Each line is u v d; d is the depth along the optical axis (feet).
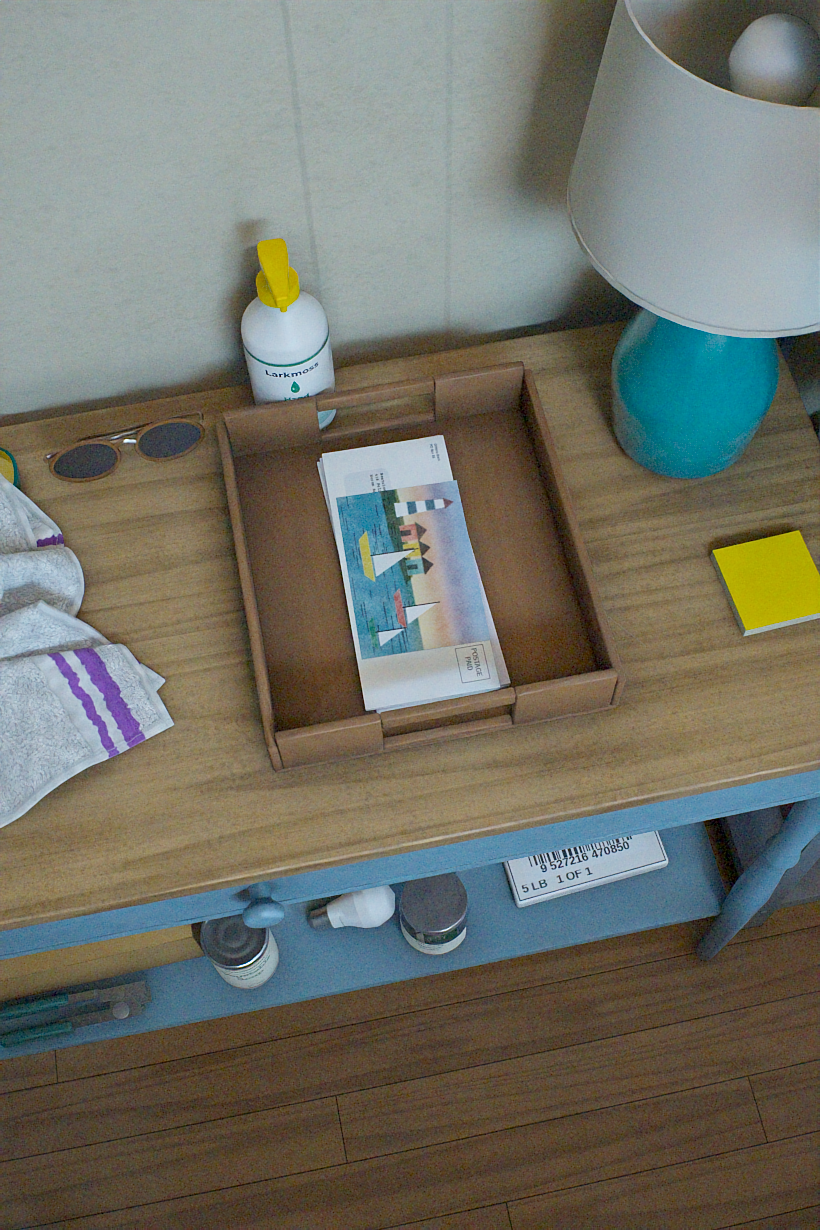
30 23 2.742
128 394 3.876
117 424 3.748
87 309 3.531
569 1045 5.439
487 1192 5.175
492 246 3.631
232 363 3.848
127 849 3.152
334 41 2.938
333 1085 5.381
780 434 3.689
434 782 3.219
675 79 2.389
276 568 3.491
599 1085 5.360
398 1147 5.262
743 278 2.649
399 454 3.620
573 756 3.244
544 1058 5.416
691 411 3.326
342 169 3.278
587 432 3.704
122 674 3.329
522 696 3.112
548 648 3.364
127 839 3.164
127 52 2.854
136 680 3.329
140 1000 4.859
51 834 3.173
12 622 3.269
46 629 3.314
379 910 4.898
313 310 3.385
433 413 3.694
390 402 3.766
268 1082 5.391
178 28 2.827
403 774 3.231
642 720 3.286
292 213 3.375
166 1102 5.359
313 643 3.383
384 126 3.183
